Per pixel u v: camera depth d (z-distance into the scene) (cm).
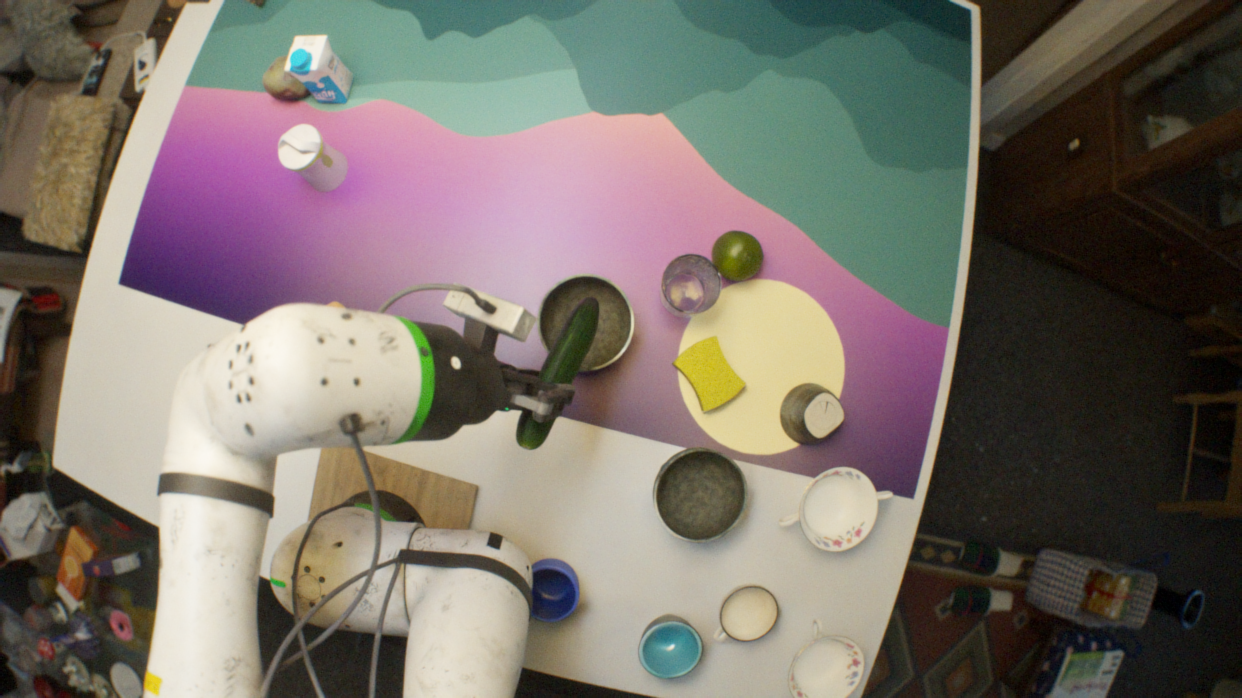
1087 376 175.2
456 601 59.7
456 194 93.6
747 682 88.6
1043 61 131.6
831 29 96.3
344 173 93.1
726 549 90.2
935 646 168.1
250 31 96.0
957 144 95.0
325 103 94.8
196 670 36.8
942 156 94.8
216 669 37.8
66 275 175.2
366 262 92.8
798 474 90.8
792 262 93.2
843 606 89.5
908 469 90.9
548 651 88.9
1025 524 171.5
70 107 110.8
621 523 90.4
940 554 170.4
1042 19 185.5
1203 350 166.3
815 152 94.5
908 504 90.7
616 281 92.8
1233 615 167.3
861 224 93.7
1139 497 172.0
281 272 92.7
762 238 93.4
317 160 83.7
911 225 93.8
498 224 93.3
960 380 174.9
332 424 41.4
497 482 90.8
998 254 177.9
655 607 89.5
